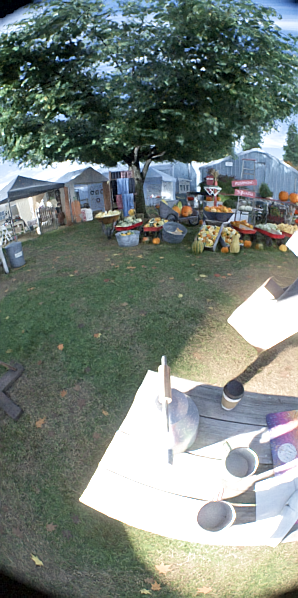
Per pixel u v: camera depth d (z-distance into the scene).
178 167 16.042
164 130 3.968
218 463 0.392
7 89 1.622
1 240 6.693
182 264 3.081
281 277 2.586
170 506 0.292
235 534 0.195
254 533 0.183
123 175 6.322
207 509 0.274
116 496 0.312
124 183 6.319
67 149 5.184
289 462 0.343
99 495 0.308
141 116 3.641
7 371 1.201
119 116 4.165
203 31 0.979
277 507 0.232
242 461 0.381
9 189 5.001
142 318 1.893
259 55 1.436
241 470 0.358
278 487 0.285
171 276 2.705
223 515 0.251
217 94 2.815
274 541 0.137
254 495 0.287
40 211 6.373
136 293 2.327
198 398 0.590
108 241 4.600
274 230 3.874
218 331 1.695
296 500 0.223
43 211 6.500
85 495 0.301
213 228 3.701
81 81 2.442
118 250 3.901
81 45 1.412
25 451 0.718
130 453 0.430
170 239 4.051
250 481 0.327
